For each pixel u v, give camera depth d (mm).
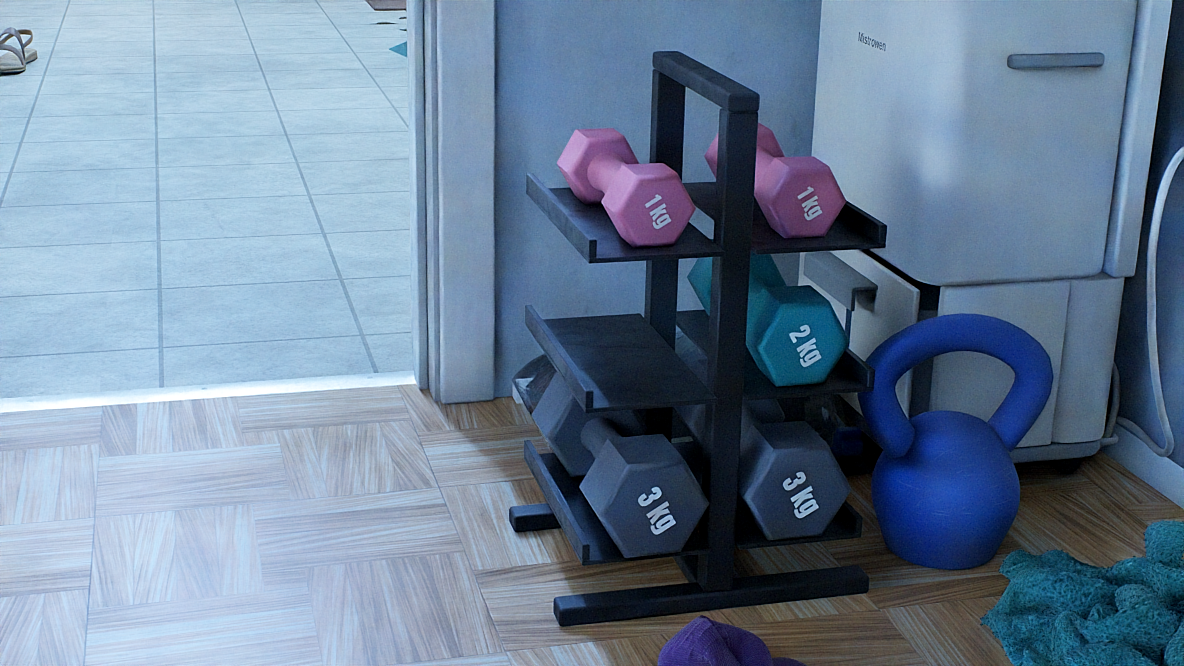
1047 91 1383
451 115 1587
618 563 1353
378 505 1450
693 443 1448
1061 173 1412
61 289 2030
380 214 2415
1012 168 1398
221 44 3893
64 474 1498
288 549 1363
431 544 1378
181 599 1277
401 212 2429
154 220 2352
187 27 4139
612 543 1254
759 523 1257
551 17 1595
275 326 1913
